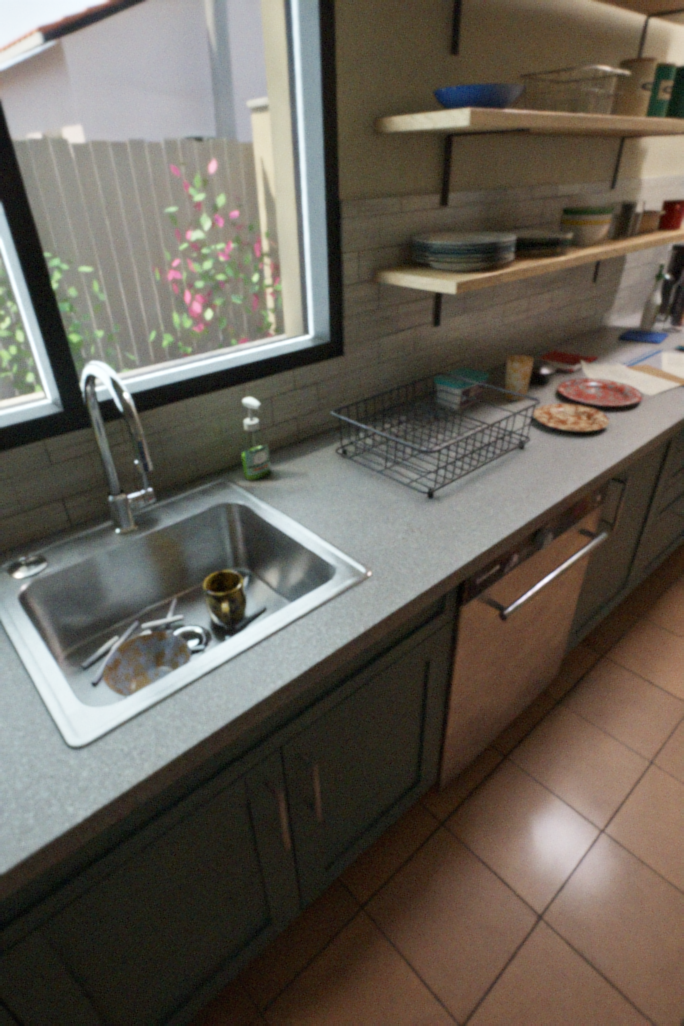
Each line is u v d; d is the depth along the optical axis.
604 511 1.535
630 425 1.517
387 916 1.337
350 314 1.447
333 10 1.125
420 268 1.440
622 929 1.302
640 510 1.786
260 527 1.191
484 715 1.481
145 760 0.692
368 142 1.304
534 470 1.312
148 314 5.085
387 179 1.380
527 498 1.204
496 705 1.514
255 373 1.332
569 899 1.357
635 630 2.123
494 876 1.406
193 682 0.794
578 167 1.888
